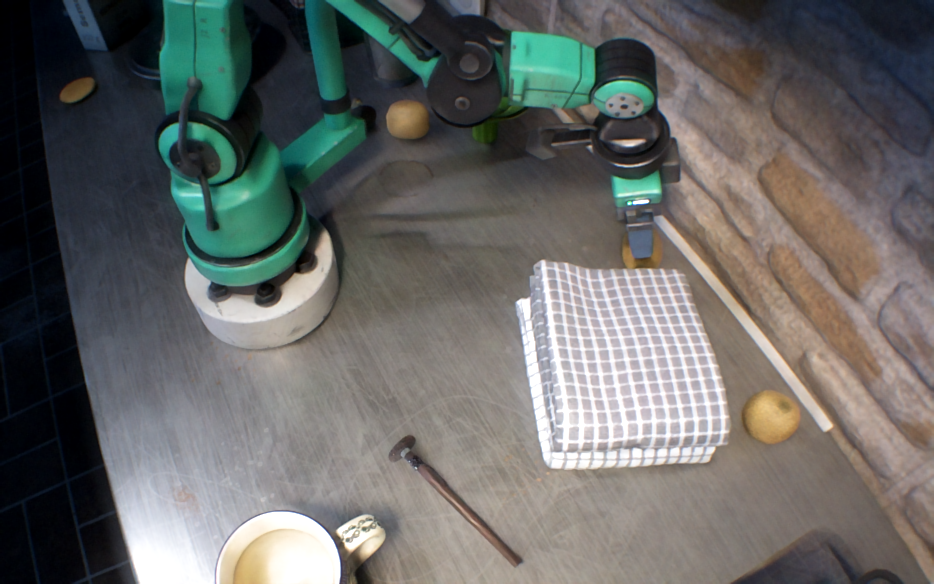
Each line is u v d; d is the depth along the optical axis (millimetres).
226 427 589
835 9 361
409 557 520
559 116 749
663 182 477
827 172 437
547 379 517
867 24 342
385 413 582
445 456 559
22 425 1668
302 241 567
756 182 516
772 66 440
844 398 507
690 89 540
